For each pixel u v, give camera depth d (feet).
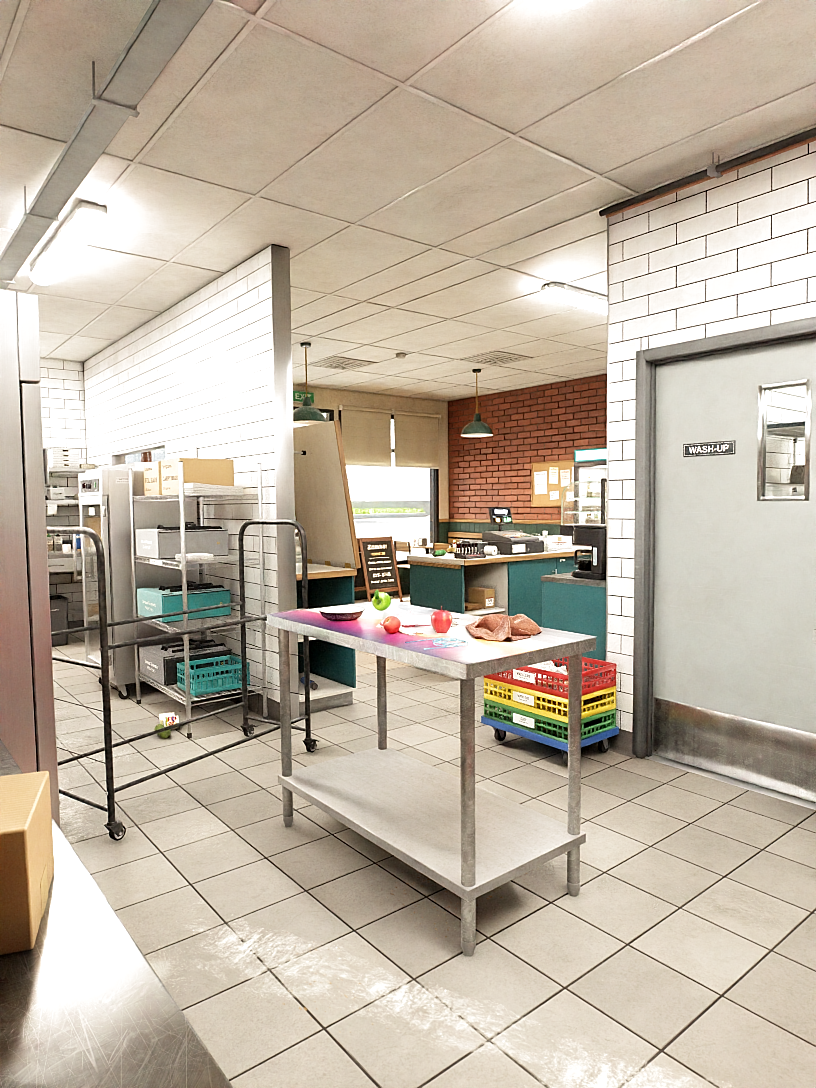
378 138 9.705
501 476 32.673
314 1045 5.697
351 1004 6.174
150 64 7.260
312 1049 5.654
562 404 29.715
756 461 10.524
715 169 10.049
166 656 14.541
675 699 11.760
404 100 8.782
